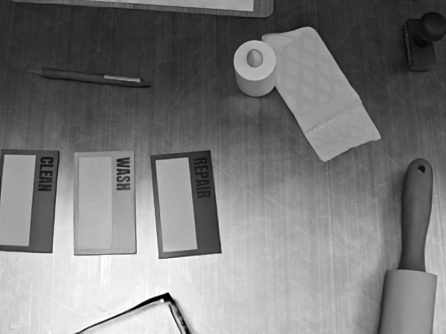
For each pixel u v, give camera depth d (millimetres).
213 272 662
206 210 684
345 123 722
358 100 731
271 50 690
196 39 766
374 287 653
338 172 702
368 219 681
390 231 676
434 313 640
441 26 693
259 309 647
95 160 706
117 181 697
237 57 693
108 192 692
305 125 718
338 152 709
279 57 751
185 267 665
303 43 757
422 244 637
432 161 705
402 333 589
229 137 719
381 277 657
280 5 783
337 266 662
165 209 684
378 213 684
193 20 776
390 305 609
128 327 641
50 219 681
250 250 671
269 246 672
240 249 671
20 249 668
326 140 715
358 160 707
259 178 701
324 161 706
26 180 697
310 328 638
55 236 678
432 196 659
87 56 759
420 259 629
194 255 666
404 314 596
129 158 707
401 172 701
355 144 712
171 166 703
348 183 697
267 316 644
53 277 661
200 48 762
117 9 783
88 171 701
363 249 669
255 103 735
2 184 696
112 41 766
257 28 771
